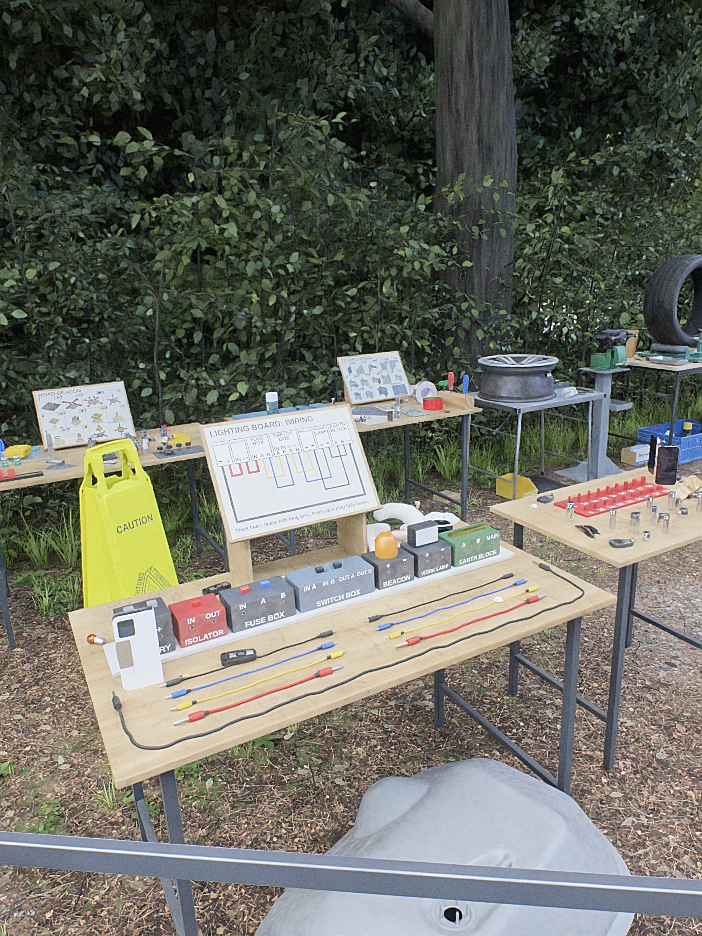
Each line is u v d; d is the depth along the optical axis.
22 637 3.057
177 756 1.162
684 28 7.124
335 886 0.415
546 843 1.412
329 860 0.416
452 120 4.891
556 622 1.556
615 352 4.612
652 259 5.915
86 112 5.906
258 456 1.748
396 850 1.453
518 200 4.860
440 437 5.172
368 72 7.269
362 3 7.083
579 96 8.004
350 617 1.601
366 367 4.141
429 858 1.417
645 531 1.955
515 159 5.043
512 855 1.395
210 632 1.498
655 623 2.621
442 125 4.963
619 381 5.885
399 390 4.184
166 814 1.217
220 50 5.621
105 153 5.902
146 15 4.839
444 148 5.006
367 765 2.180
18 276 3.607
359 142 8.226
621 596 1.942
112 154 5.921
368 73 7.268
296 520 1.734
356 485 1.834
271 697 1.313
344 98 8.082
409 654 1.438
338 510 1.790
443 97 4.891
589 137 8.124
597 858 1.467
